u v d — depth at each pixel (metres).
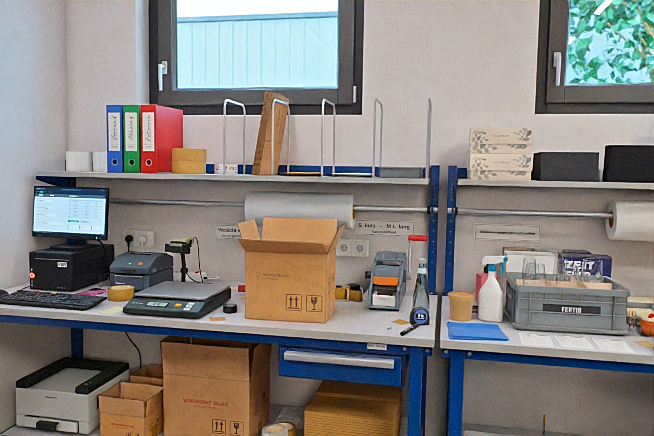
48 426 2.630
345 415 2.448
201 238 3.098
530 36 2.690
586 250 2.642
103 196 2.792
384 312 2.433
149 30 3.211
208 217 3.081
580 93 2.774
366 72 2.855
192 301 2.342
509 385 2.831
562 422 2.794
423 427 2.831
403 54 2.812
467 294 2.338
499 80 2.733
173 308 2.298
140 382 2.819
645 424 2.719
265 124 2.633
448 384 2.794
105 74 3.138
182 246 2.695
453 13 2.751
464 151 2.790
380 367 2.087
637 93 2.724
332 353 2.155
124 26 3.094
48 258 2.713
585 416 2.770
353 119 2.886
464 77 2.763
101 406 2.579
